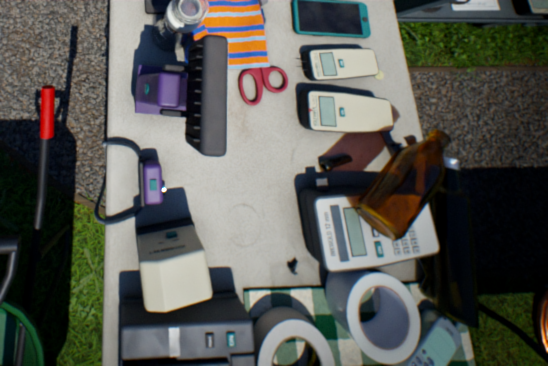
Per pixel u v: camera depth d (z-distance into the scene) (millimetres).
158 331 390
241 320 400
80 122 1212
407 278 481
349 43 572
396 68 566
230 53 552
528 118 1323
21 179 1146
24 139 1178
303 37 570
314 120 502
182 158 505
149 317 405
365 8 580
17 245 588
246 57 547
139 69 464
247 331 396
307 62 541
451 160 495
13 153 1160
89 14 1324
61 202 1136
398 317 435
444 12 1200
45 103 699
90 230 1119
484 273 1156
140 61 540
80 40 1293
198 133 296
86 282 1074
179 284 373
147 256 390
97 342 1037
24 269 1076
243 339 393
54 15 1309
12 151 1162
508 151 1286
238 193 497
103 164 1179
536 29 1432
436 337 440
